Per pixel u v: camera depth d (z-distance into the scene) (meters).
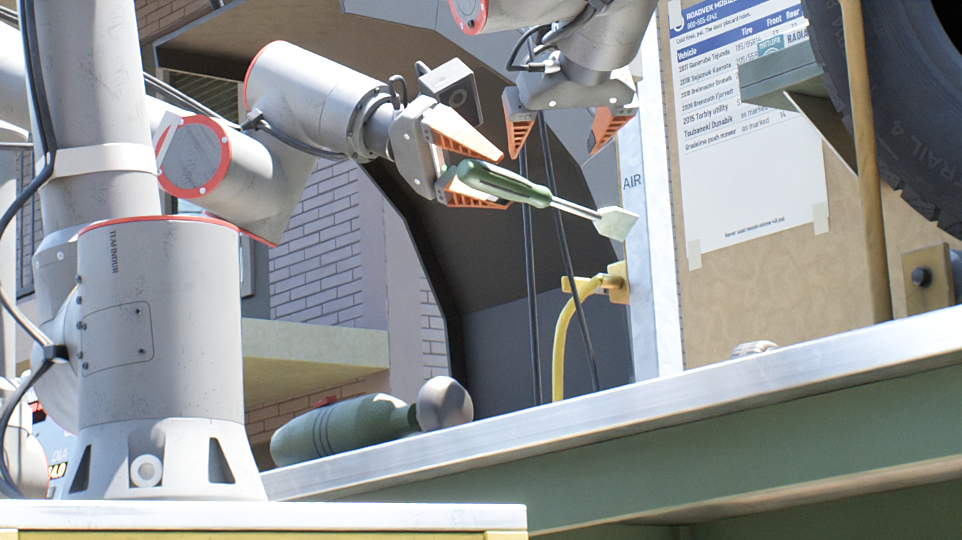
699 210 2.711
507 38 3.344
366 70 3.558
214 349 1.702
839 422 1.759
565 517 1.978
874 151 1.945
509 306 3.655
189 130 2.283
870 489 2.373
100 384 1.690
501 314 3.668
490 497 2.057
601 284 2.801
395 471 2.099
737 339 2.637
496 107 3.501
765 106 2.509
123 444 1.664
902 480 2.316
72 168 1.863
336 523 1.575
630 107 2.211
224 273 1.727
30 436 2.530
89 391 1.697
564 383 3.544
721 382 1.803
